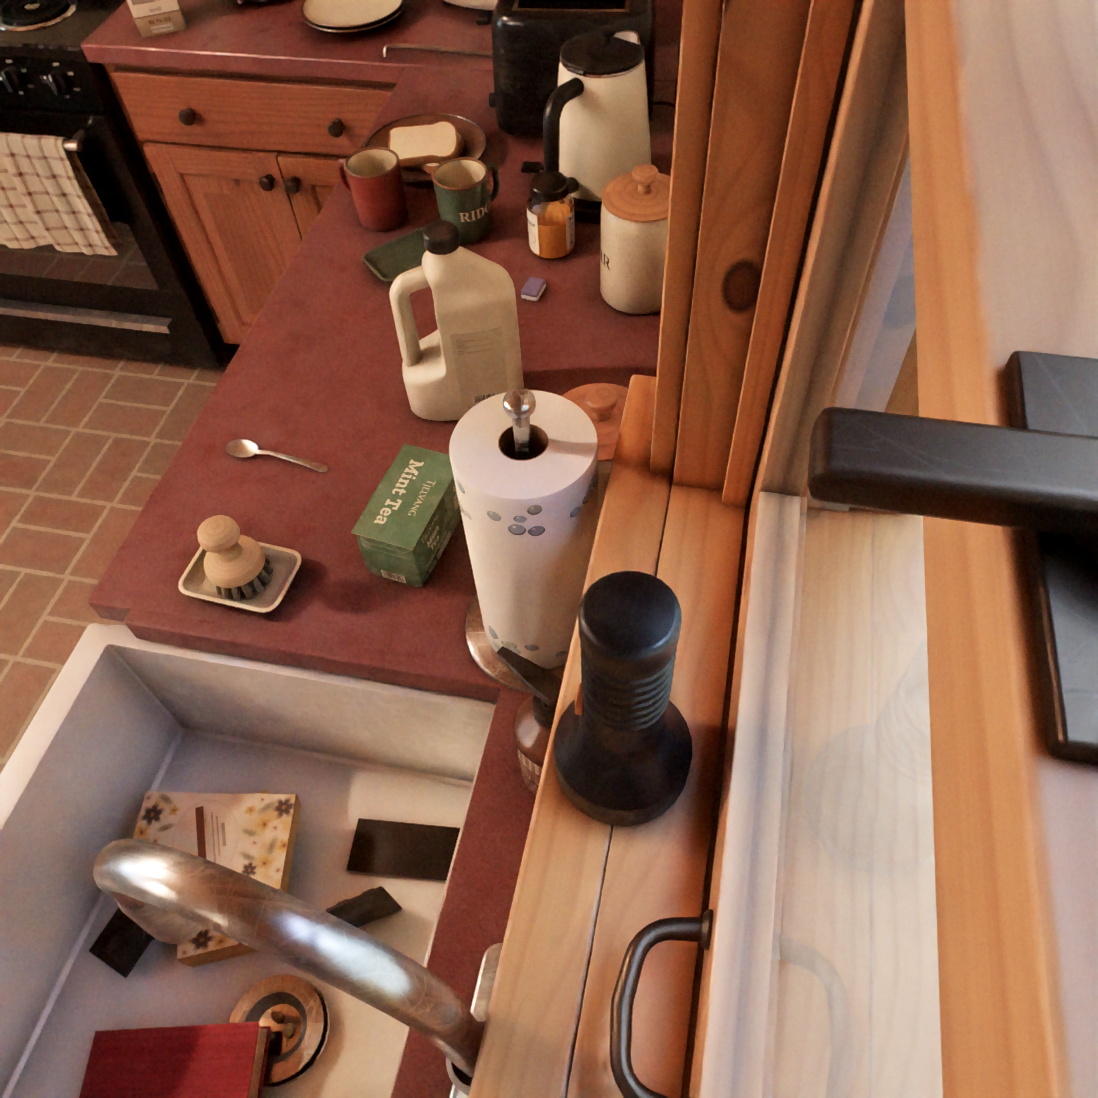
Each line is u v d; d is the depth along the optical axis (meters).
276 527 1.059
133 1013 0.999
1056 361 0.130
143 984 1.016
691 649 0.624
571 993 0.500
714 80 0.463
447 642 0.958
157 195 2.122
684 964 0.507
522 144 1.520
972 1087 0.100
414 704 0.980
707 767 0.574
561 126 1.309
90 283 2.330
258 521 1.066
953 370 0.153
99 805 1.050
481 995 0.750
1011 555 0.116
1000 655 0.111
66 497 2.315
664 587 0.433
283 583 1.003
